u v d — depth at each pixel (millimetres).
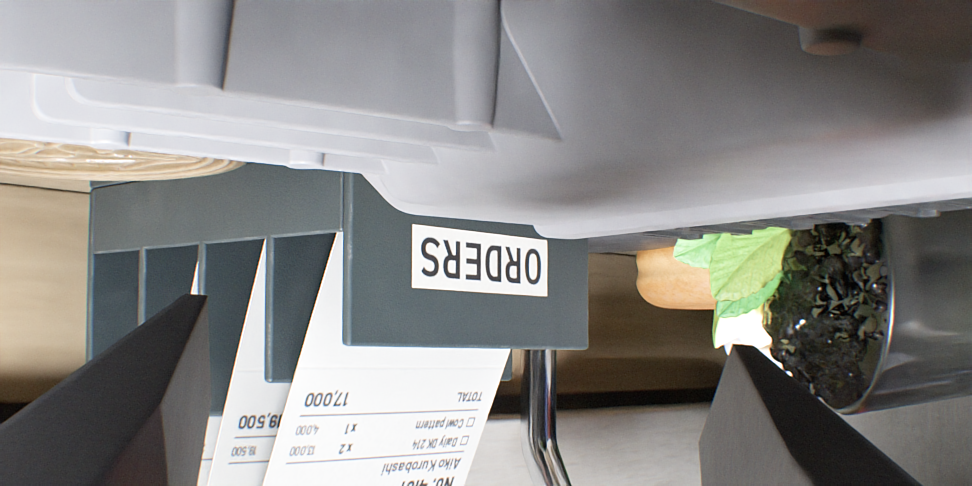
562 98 180
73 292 517
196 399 81
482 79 174
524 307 447
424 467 477
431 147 208
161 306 460
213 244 435
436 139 190
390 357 441
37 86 167
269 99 156
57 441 62
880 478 68
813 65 147
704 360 903
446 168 209
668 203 224
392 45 168
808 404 77
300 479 430
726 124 162
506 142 195
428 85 171
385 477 462
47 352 506
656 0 158
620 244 607
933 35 125
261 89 155
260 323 434
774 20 147
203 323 82
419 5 171
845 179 191
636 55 166
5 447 60
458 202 224
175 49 148
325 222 392
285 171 407
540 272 455
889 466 69
